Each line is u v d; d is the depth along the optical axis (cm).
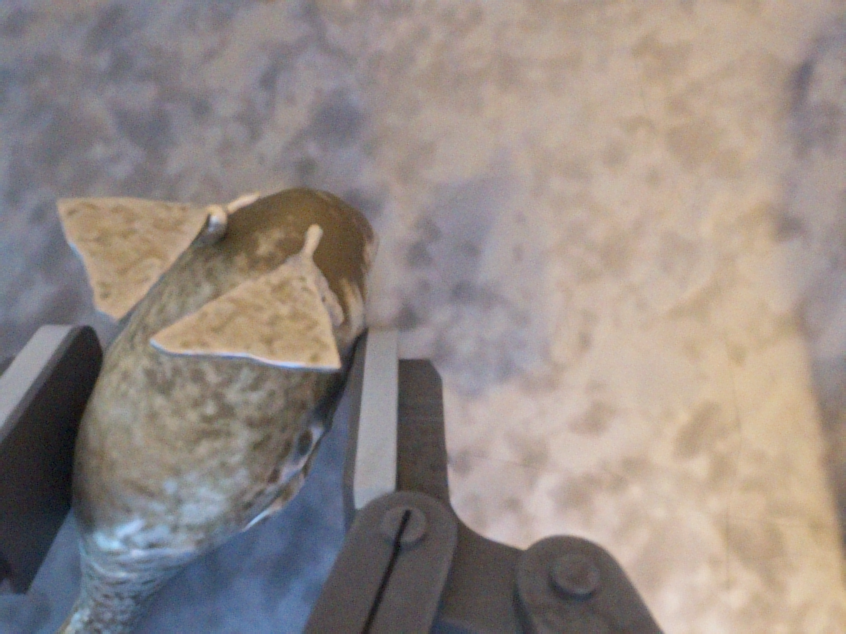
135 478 9.7
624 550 12.7
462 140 13.8
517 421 13.1
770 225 13.4
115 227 8.3
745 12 13.9
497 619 7.5
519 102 13.9
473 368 13.2
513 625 7.5
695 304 13.2
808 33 13.8
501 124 13.8
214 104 14.1
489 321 13.3
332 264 10.2
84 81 14.2
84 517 10.1
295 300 8.4
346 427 13.2
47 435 10.2
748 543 12.6
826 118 13.6
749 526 12.7
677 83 13.8
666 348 13.1
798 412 12.9
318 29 14.2
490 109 13.9
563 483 12.9
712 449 12.9
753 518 12.7
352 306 10.4
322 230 10.2
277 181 13.8
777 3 13.9
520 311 13.3
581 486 12.9
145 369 9.7
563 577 7.2
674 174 13.6
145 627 12.8
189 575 12.9
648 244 13.4
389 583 7.3
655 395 13.0
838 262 13.2
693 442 12.9
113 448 9.7
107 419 9.8
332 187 13.8
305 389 10.3
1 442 9.1
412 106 13.9
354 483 8.6
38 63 14.3
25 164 14.1
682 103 13.8
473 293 13.4
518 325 13.3
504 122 13.8
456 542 7.8
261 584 12.8
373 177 13.8
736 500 12.7
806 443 12.8
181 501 9.8
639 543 12.7
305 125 14.0
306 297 8.5
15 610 12.9
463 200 13.7
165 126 14.1
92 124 14.1
